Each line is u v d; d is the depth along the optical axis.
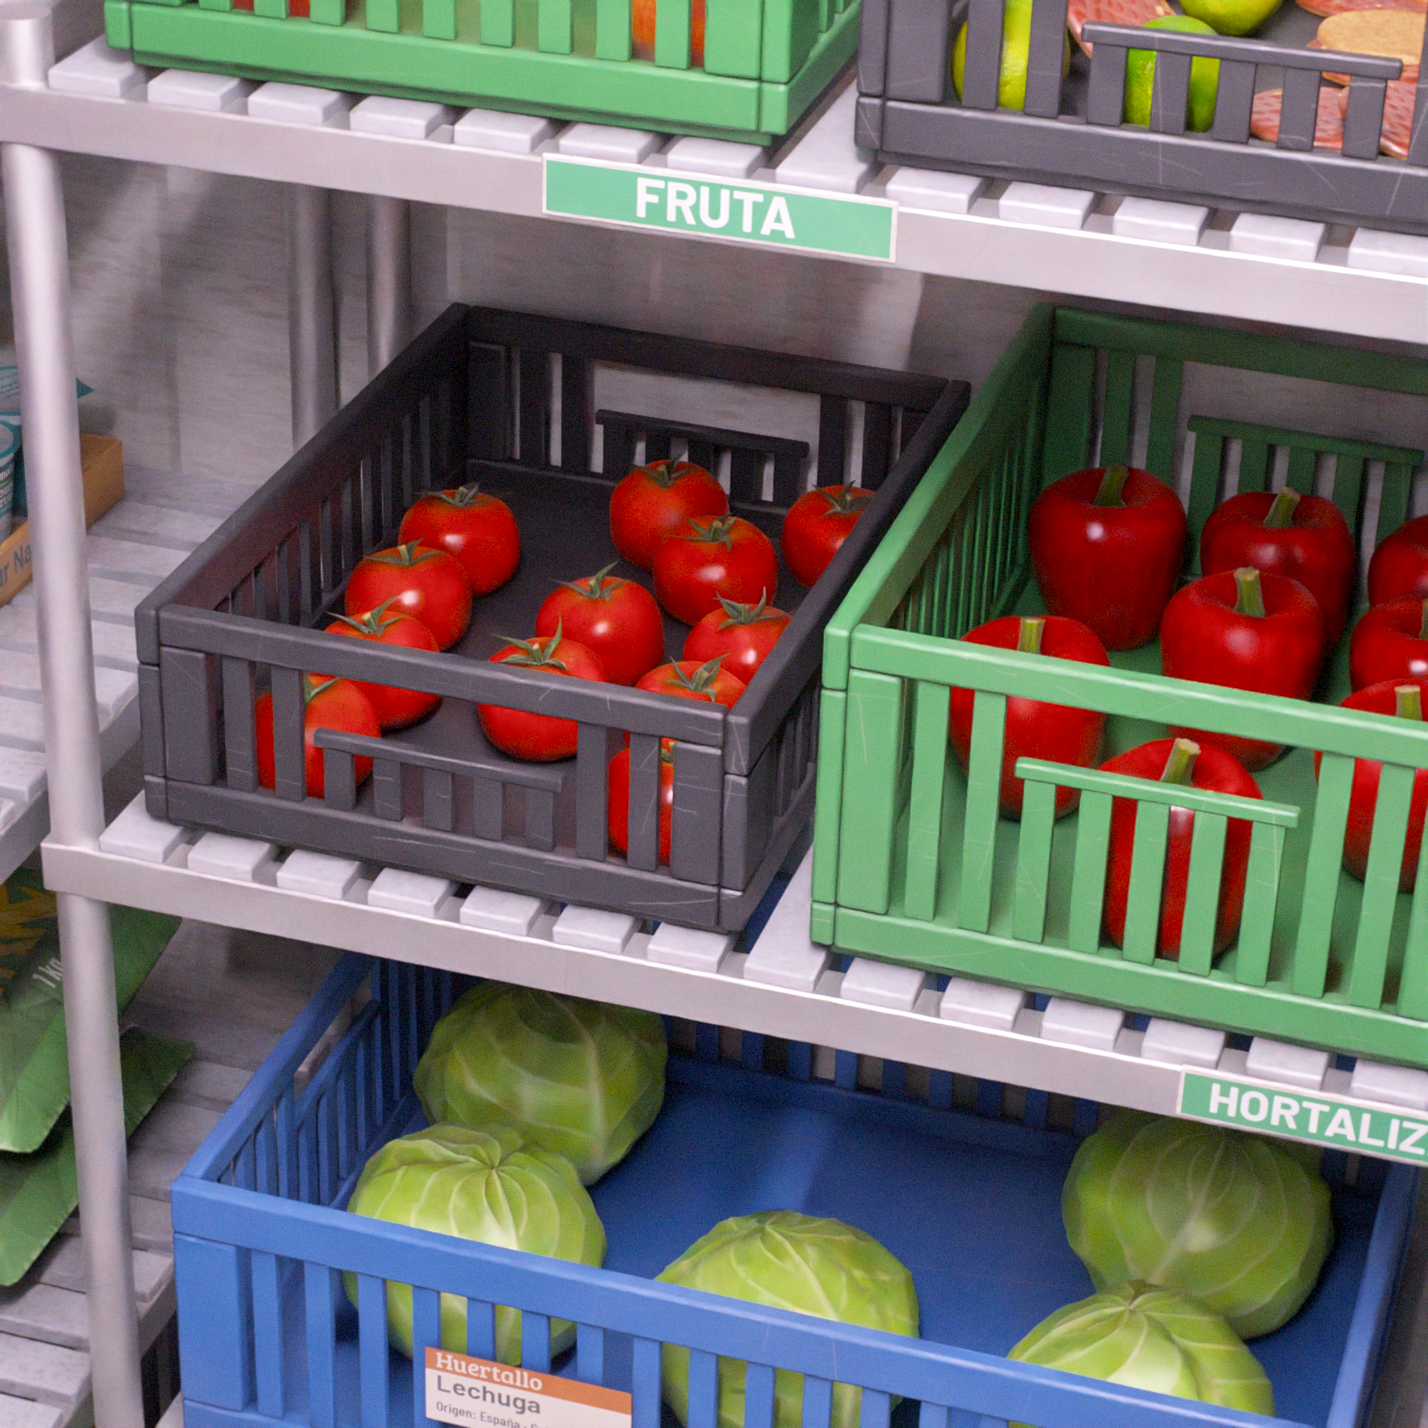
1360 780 1.571
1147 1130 1.882
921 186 1.369
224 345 2.029
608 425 1.924
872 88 1.367
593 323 1.907
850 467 1.941
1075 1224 1.896
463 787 1.673
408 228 1.917
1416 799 1.564
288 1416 1.812
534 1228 1.820
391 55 1.424
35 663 1.795
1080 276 1.361
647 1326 1.699
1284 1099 1.505
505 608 1.839
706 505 1.861
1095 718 1.625
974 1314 1.930
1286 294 1.339
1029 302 1.862
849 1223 1.999
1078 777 1.486
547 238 1.932
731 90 1.387
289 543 1.741
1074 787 1.489
